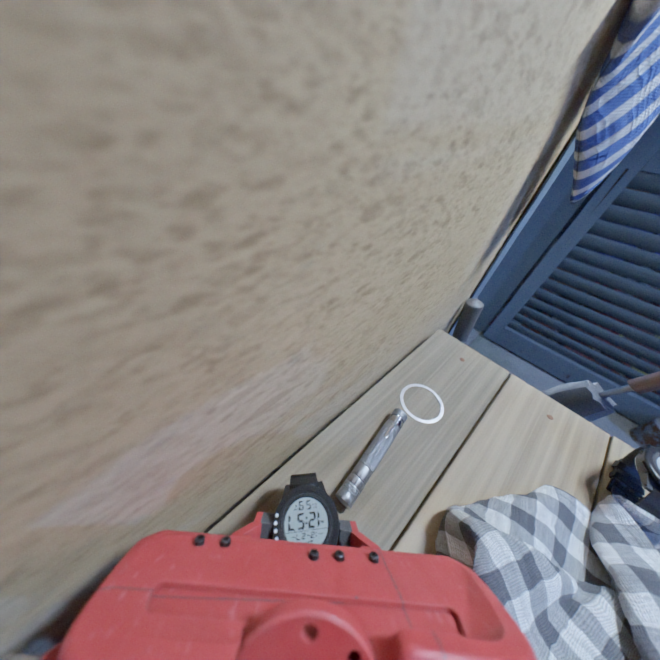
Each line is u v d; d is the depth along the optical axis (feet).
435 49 0.324
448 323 1.717
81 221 0.193
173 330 0.302
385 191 0.423
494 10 0.353
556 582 0.607
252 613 0.356
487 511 0.758
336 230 0.396
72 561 0.429
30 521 0.322
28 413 0.246
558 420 1.042
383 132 0.345
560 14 0.471
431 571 0.462
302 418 0.810
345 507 0.788
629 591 0.612
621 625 0.597
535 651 0.533
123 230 0.214
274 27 0.204
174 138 0.202
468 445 0.947
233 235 0.284
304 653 0.303
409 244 0.603
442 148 0.463
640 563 0.661
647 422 3.654
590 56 0.692
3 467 0.260
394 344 1.062
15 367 0.218
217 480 0.640
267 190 0.280
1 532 0.303
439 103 0.387
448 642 0.306
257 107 0.228
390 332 0.921
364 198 0.397
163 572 0.398
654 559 0.673
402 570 0.457
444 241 0.754
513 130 0.629
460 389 1.123
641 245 3.108
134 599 0.349
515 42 0.428
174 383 0.352
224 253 0.289
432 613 0.387
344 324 0.616
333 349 0.659
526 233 3.928
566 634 0.575
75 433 0.293
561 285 3.812
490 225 1.004
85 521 0.393
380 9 0.250
